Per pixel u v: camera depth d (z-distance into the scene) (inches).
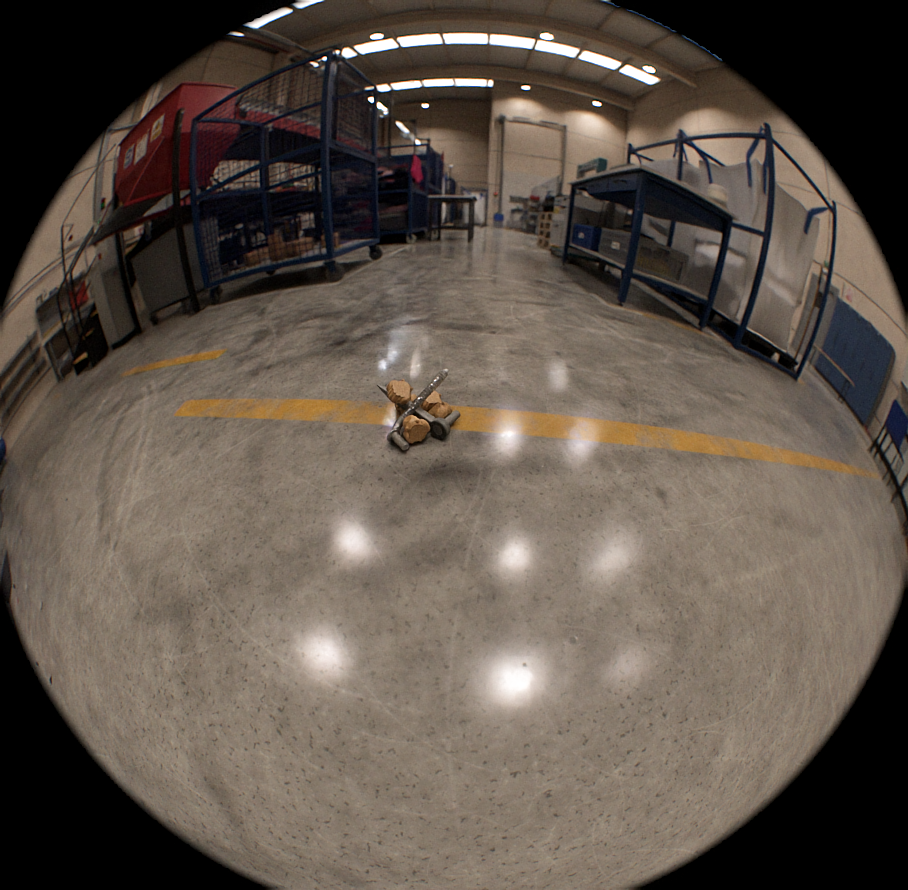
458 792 6.50
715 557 14.18
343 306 45.95
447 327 37.64
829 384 81.29
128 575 10.87
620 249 54.73
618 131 276.18
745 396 31.84
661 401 27.40
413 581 14.23
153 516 14.87
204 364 32.96
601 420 24.22
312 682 9.91
